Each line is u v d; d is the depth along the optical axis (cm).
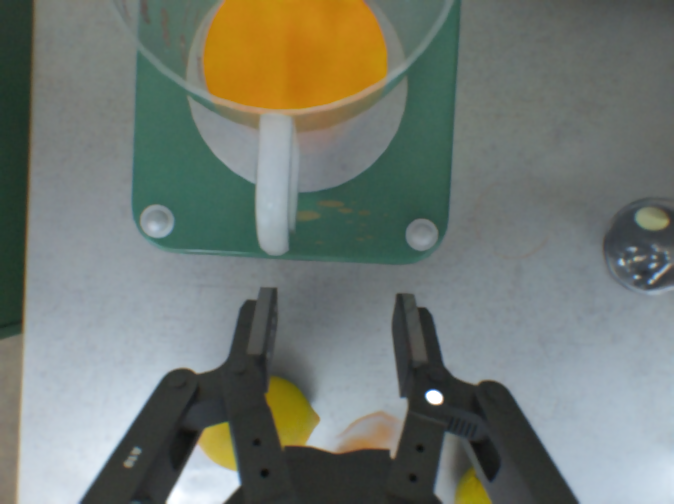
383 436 31.5
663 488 32.4
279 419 26.1
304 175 28.5
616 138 31.7
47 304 30.5
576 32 31.5
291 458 13.0
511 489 13.3
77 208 30.4
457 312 31.6
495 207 31.5
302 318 31.2
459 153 31.3
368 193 29.0
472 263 31.5
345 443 31.5
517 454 13.3
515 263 31.7
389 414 31.6
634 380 32.2
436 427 13.3
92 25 30.2
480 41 31.2
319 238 28.9
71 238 30.5
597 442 32.2
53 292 30.5
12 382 118.8
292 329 31.2
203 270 30.8
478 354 31.7
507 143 31.4
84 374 30.7
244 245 28.7
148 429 13.3
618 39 31.6
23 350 30.6
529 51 31.4
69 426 30.7
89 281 30.6
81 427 30.8
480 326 31.7
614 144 31.7
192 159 28.5
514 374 31.8
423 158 29.0
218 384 15.2
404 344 16.9
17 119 59.8
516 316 31.7
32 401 30.6
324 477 12.6
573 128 31.6
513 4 31.2
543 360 31.9
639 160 31.8
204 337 30.9
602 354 32.0
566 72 31.5
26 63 61.1
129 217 30.6
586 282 31.9
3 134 57.3
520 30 31.3
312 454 13.2
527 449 13.5
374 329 31.4
